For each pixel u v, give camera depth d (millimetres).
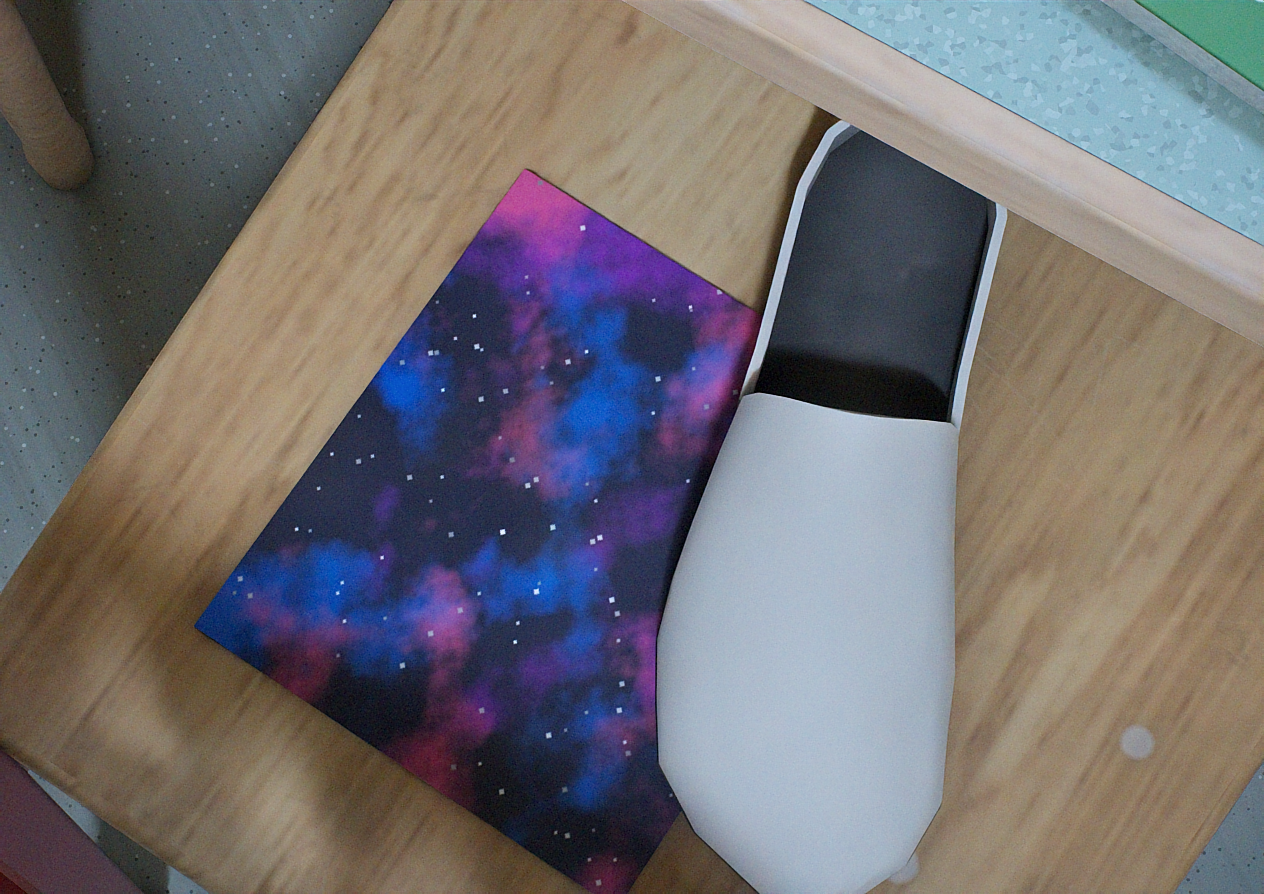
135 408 843
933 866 803
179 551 829
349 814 806
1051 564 832
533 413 842
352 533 829
